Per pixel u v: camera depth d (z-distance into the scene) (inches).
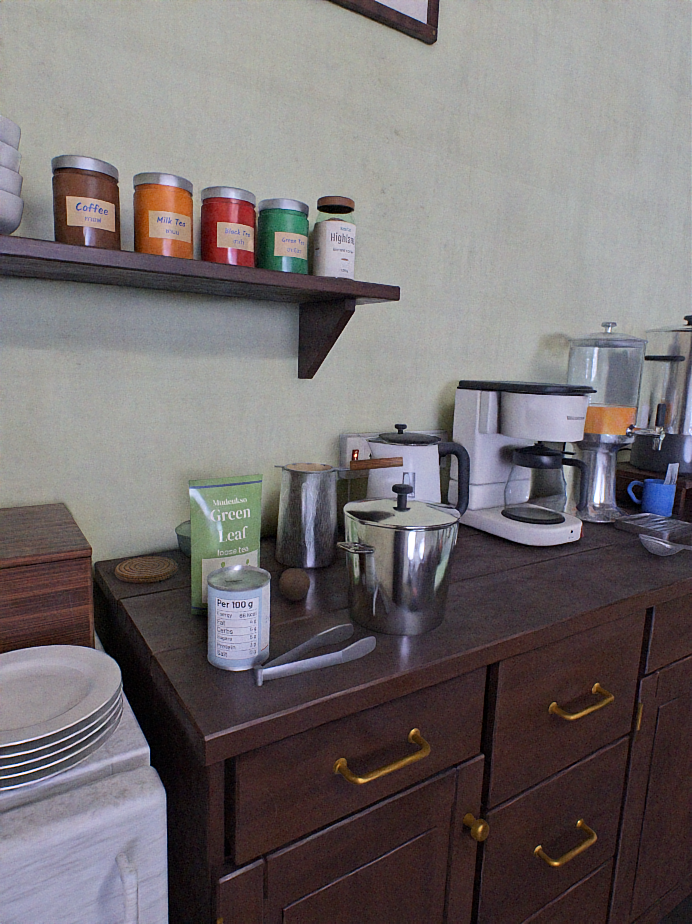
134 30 36.19
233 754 22.25
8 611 26.10
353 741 26.60
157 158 38.09
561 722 35.85
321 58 43.14
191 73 38.39
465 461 44.51
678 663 43.36
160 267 31.43
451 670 28.34
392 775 28.37
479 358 56.91
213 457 43.52
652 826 45.50
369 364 49.90
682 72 67.34
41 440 37.01
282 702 23.88
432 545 29.12
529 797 35.24
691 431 58.45
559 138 58.09
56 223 31.77
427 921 31.85
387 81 46.47
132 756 22.90
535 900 37.54
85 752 21.66
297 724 23.71
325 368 47.58
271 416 45.60
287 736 23.56
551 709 34.81
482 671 30.87
